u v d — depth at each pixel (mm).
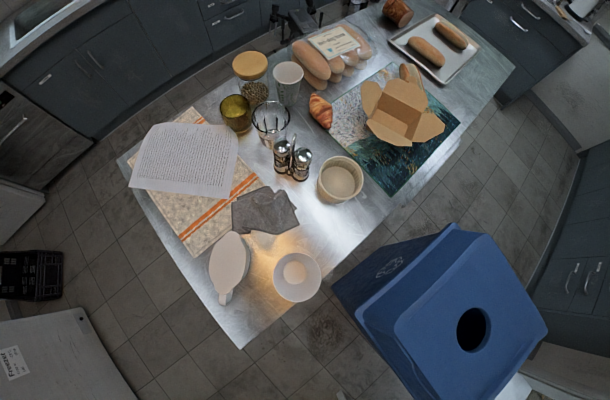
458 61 730
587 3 871
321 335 1248
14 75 798
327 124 591
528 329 518
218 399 1117
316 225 542
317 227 541
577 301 857
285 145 467
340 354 1216
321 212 552
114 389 975
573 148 1703
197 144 592
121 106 1451
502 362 505
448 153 667
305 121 625
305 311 1289
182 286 1308
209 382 1146
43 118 1059
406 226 1450
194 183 560
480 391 482
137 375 1130
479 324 780
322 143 606
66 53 936
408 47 735
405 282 657
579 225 1183
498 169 1601
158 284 1304
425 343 519
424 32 769
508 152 1654
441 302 562
